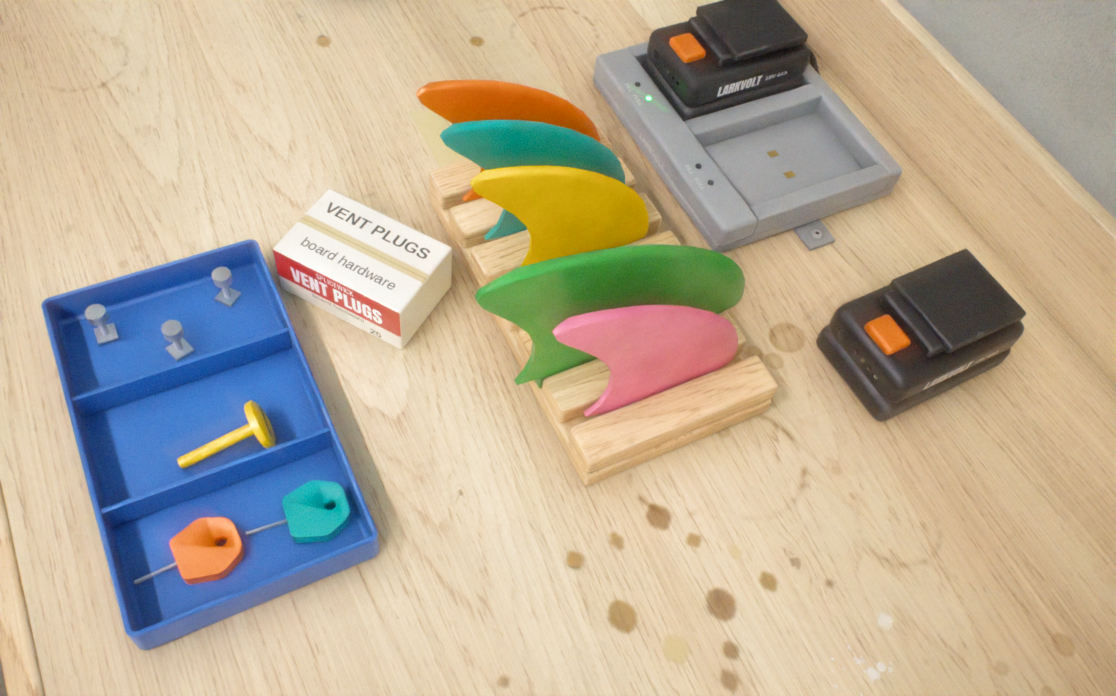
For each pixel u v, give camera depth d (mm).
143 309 672
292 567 581
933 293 665
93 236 707
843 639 590
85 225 711
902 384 642
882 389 656
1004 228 760
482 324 694
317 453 624
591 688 561
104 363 646
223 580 573
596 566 602
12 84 783
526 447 643
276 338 648
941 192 810
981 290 670
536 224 641
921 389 658
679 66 776
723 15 790
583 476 623
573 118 697
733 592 600
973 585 617
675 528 621
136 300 675
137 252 702
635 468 642
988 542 635
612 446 611
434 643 567
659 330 570
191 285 687
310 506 593
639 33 888
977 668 588
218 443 606
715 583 603
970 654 592
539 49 864
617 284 585
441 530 606
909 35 785
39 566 571
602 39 879
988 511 648
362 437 636
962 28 773
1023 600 615
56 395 633
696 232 761
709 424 647
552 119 687
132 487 600
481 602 583
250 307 681
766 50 776
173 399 636
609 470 624
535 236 652
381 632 567
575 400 627
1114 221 683
